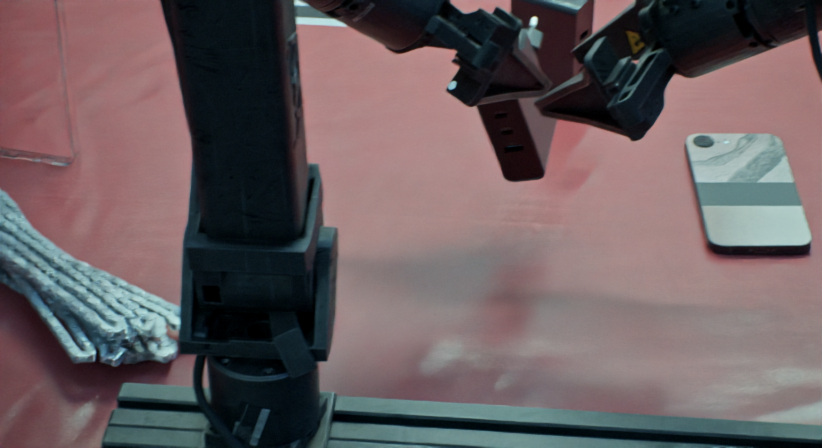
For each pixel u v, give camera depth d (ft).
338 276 4.211
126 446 3.545
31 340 4.011
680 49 3.787
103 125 4.718
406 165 4.584
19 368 3.935
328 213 4.413
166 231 4.345
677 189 4.512
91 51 5.020
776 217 4.372
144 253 4.274
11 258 4.056
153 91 4.855
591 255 4.288
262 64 2.953
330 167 4.573
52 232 4.337
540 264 4.257
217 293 3.480
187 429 3.582
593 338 4.039
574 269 4.243
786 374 3.948
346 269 4.233
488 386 3.904
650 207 4.448
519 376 3.932
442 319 4.087
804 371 3.956
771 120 4.774
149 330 3.860
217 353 3.388
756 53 3.766
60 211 4.407
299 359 3.363
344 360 3.969
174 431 3.574
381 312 4.105
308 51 5.033
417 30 3.895
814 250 4.314
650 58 3.826
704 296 4.166
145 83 4.887
